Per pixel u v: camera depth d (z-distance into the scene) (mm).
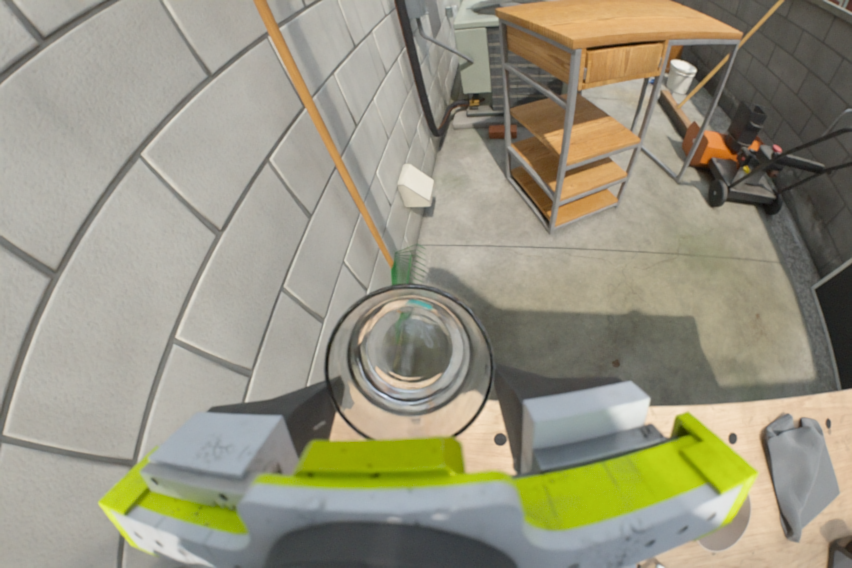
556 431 77
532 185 1648
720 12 1438
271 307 618
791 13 774
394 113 1230
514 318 1368
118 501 52
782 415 291
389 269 1290
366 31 895
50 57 142
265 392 595
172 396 377
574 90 854
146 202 330
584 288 1367
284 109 592
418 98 1545
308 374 760
